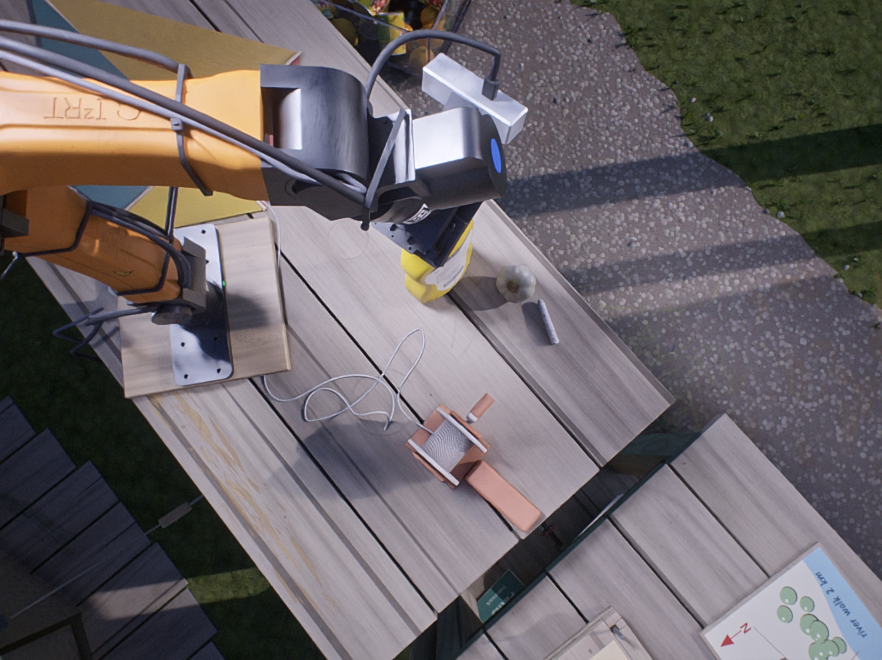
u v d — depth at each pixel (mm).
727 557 847
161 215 808
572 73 1840
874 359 1681
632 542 851
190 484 1626
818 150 1793
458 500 746
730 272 1727
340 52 856
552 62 1847
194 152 353
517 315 787
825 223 1752
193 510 1614
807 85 1831
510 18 1875
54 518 1608
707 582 841
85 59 849
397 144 409
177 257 568
